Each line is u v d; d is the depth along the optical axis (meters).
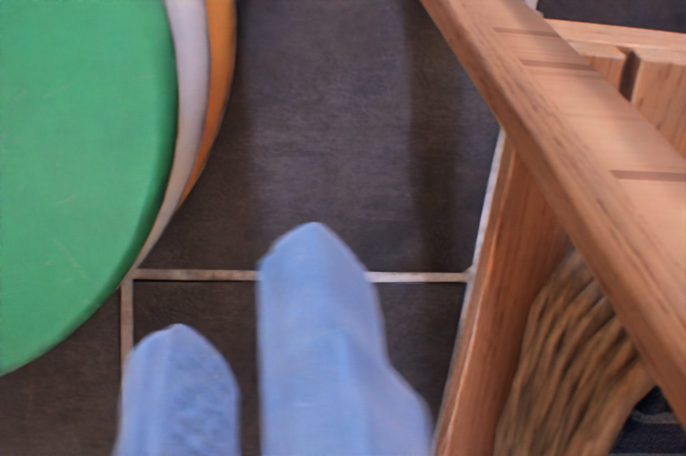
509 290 0.531
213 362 0.166
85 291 0.507
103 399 0.776
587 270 0.483
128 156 0.473
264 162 0.692
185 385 0.152
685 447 0.549
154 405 0.144
